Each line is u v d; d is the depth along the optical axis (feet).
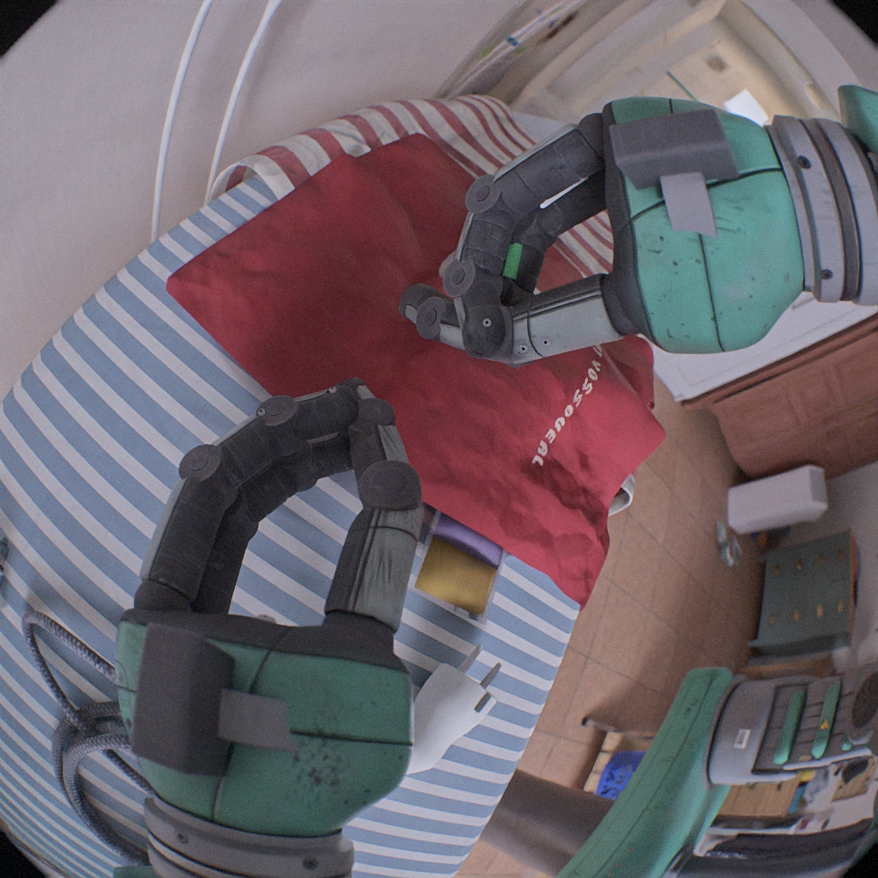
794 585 7.058
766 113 7.392
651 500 6.199
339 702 0.263
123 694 0.243
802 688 1.041
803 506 6.265
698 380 7.001
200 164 1.012
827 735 0.692
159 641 0.211
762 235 0.238
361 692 0.277
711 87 7.883
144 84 0.485
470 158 1.250
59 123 0.336
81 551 0.447
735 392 6.748
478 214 0.460
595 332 0.411
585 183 0.436
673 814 0.972
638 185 0.291
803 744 0.799
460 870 2.865
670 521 6.377
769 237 0.235
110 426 0.523
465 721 0.579
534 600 0.856
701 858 0.830
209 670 0.224
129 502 0.515
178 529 0.363
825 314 4.556
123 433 0.534
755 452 7.454
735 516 7.675
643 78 6.596
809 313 4.754
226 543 0.447
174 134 0.765
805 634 6.016
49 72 0.171
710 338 0.317
